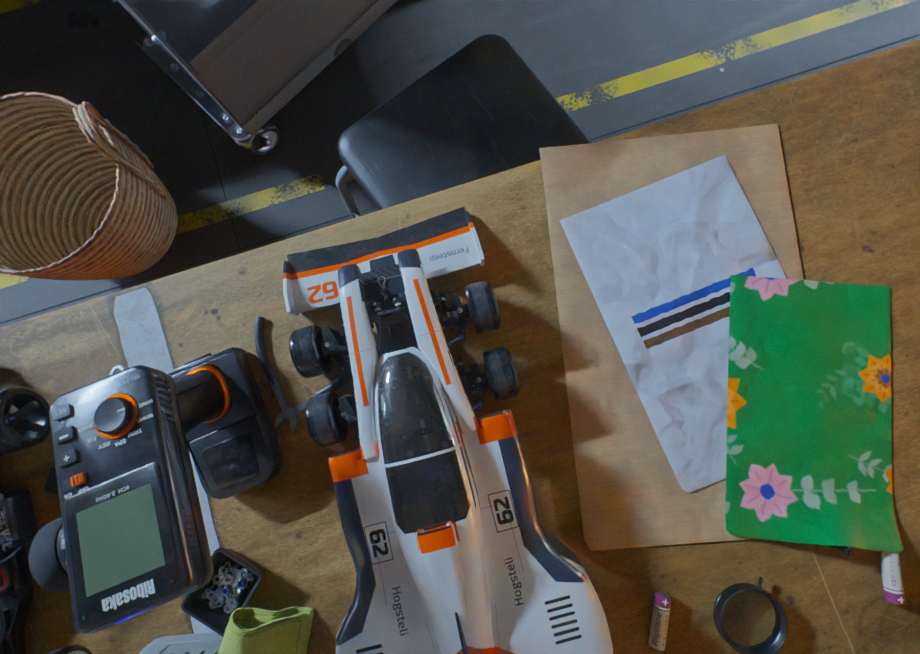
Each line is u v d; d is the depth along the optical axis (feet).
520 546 1.365
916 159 1.668
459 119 2.819
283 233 4.322
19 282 4.362
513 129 2.800
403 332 1.546
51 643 1.597
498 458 1.407
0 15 4.660
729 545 1.553
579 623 1.298
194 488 1.113
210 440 1.559
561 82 4.382
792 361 1.596
